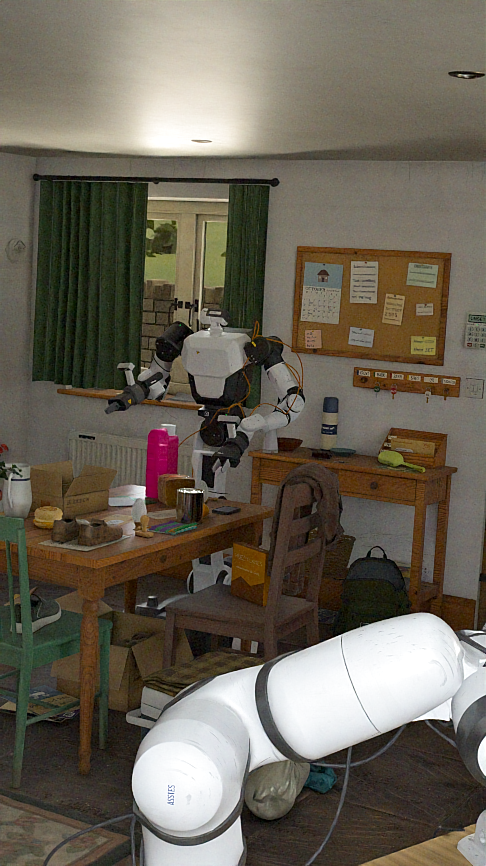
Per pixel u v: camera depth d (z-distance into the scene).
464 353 6.078
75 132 5.580
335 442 6.395
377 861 1.891
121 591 6.676
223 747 1.314
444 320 6.092
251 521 4.972
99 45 3.183
